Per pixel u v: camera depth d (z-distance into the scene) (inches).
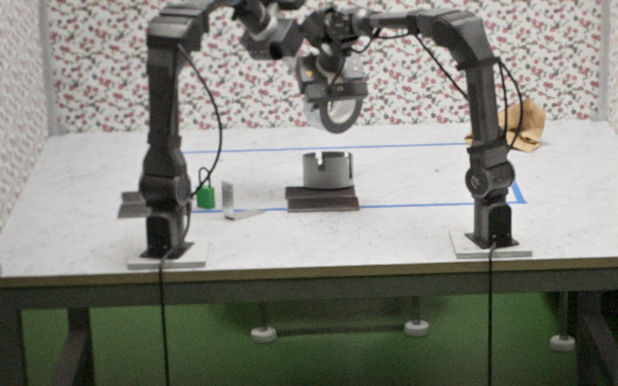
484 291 126.14
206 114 159.93
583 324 166.81
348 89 133.33
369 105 161.02
